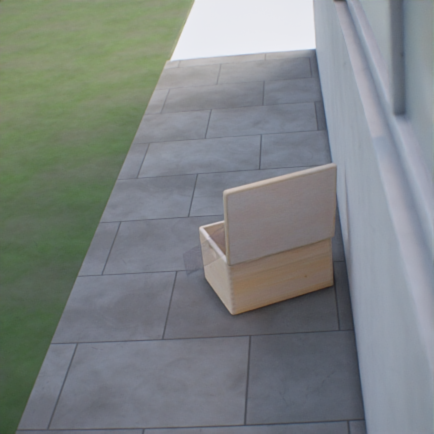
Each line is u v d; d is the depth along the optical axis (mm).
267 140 4280
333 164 2706
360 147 1913
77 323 2948
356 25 2265
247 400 2474
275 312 2878
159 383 2593
